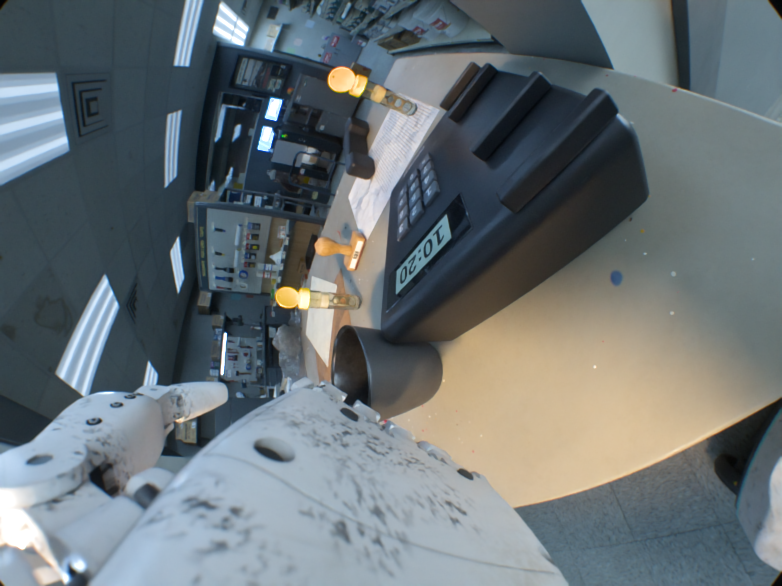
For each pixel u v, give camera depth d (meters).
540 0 0.067
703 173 0.052
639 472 0.453
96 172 1.051
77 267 1.048
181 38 1.339
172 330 3.788
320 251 0.371
